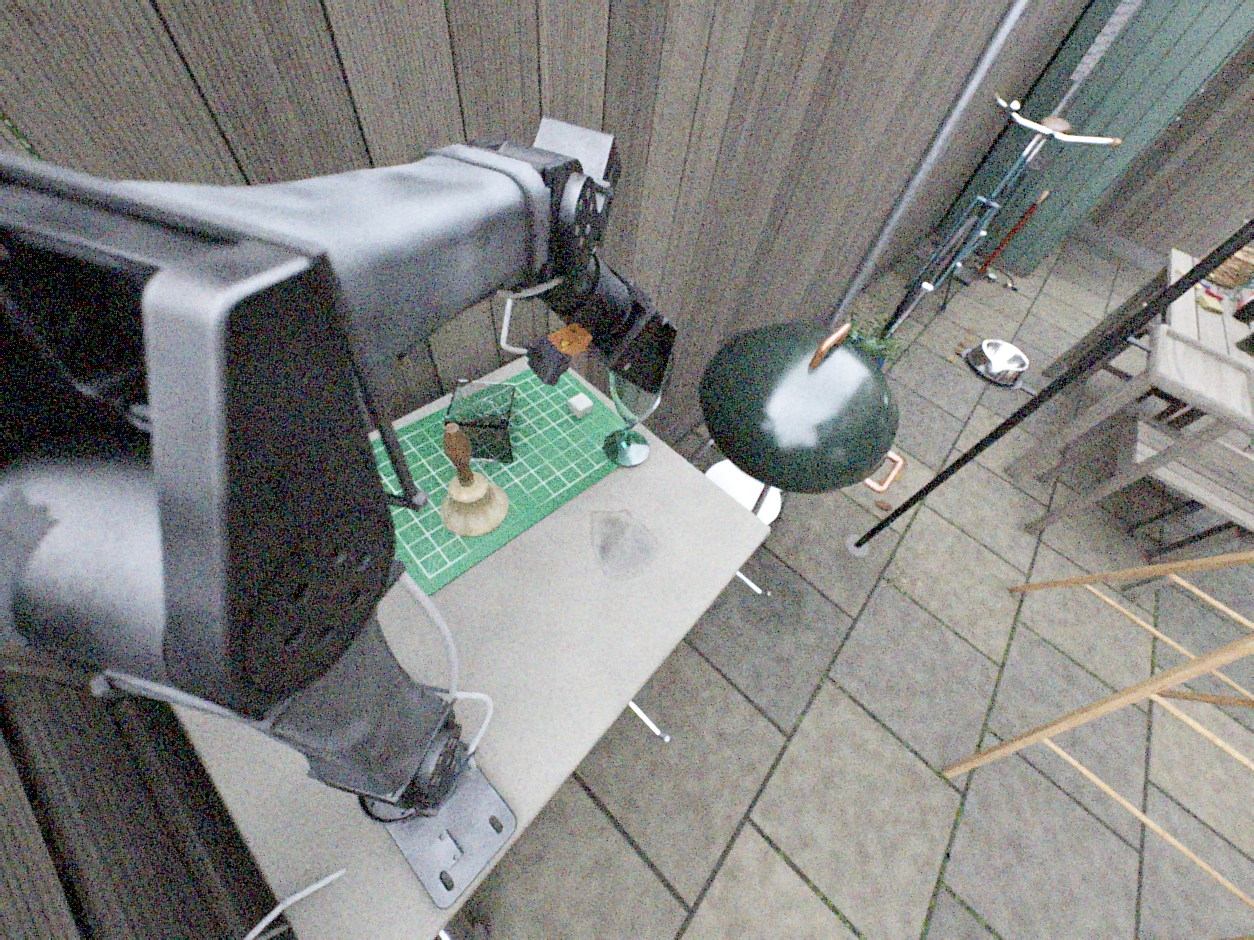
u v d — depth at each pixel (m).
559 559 0.540
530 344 0.773
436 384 0.669
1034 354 2.722
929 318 2.765
